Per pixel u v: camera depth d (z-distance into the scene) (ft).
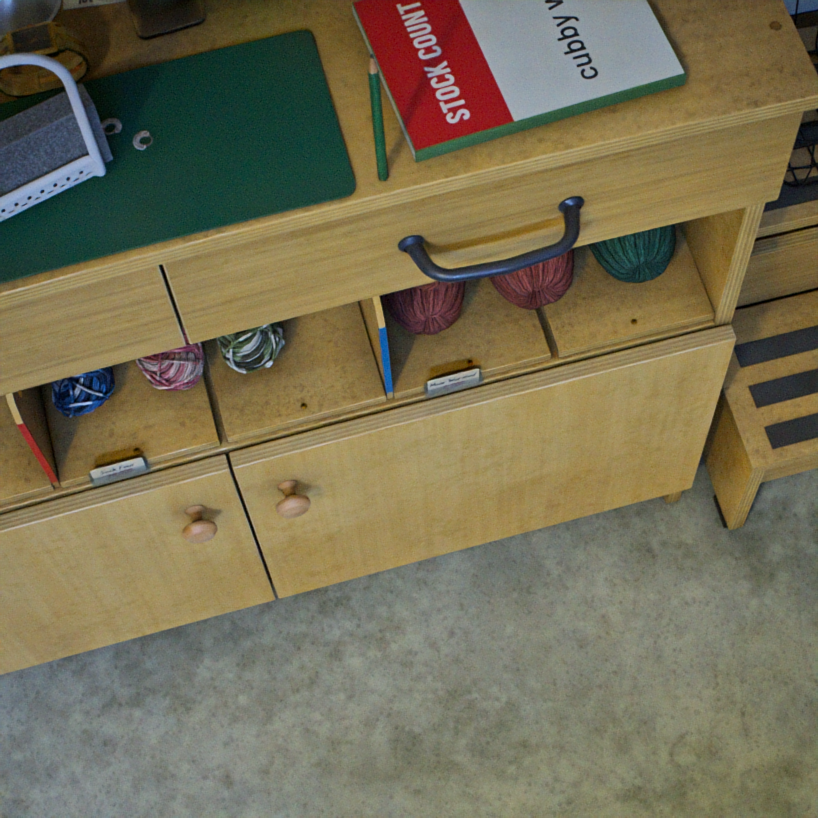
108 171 3.745
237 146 3.770
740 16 3.931
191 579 5.653
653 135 3.831
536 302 4.984
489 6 3.877
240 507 5.216
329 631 6.334
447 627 6.347
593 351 5.070
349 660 6.298
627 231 4.290
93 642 5.934
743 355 5.886
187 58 3.852
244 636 6.322
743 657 6.327
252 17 3.907
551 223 4.143
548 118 3.795
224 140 3.775
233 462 4.946
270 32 3.893
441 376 4.990
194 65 3.846
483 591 6.396
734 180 4.193
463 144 3.772
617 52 3.838
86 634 5.841
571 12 3.875
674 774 6.175
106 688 6.245
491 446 5.345
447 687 6.270
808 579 6.435
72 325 3.925
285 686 6.260
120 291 3.851
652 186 4.110
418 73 3.809
